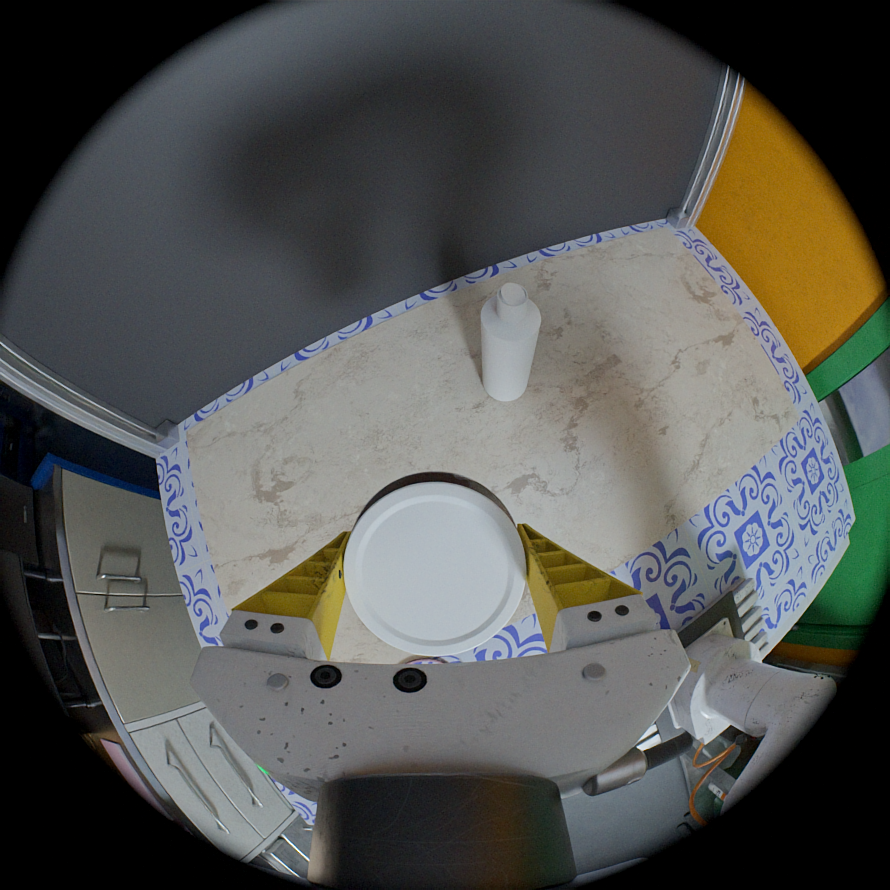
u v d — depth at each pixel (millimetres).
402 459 524
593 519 471
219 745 520
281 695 66
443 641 134
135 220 239
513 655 430
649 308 556
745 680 219
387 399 554
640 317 552
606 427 505
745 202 456
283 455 547
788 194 321
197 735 483
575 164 435
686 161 452
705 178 462
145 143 166
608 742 50
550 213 530
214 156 238
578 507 478
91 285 259
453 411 537
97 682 315
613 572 447
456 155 373
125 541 633
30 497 413
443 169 389
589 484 485
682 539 445
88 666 318
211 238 330
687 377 512
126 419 477
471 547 141
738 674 239
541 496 488
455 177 408
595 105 324
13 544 300
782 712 128
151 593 642
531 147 388
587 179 472
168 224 275
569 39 207
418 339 579
